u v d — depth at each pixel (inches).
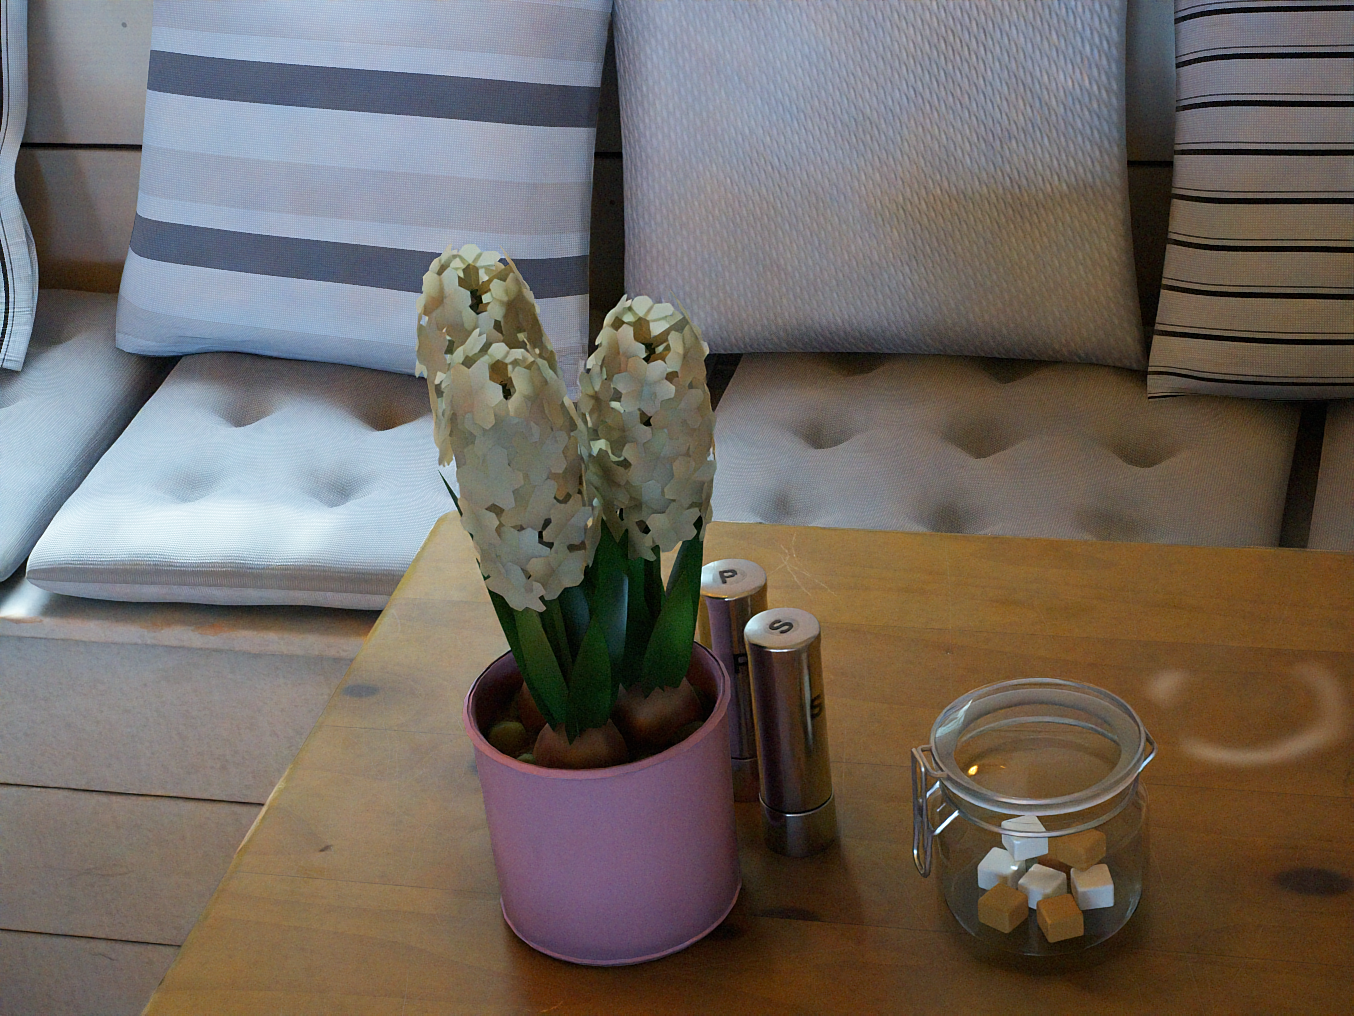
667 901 47.94
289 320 86.98
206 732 83.84
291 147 85.49
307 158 85.33
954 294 83.37
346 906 50.57
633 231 86.65
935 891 48.17
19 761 86.26
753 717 49.68
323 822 52.76
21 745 85.90
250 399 88.15
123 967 89.73
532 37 83.18
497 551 44.64
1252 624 55.46
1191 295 81.78
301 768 54.30
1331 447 80.09
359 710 55.78
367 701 56.02
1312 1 78.74
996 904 47.78
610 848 47.07
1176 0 82.18
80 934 89.43
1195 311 81.64
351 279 85.70
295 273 86.37
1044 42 80.52
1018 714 53.63
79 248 98.49
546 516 44.29
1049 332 83.68
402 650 57.47
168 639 81.63
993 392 83.35
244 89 85.94
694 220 84.91
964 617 56.60
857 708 54.28
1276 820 50.20
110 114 95.41
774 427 83.09
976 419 82.48
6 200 91.26
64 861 87.96
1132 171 87.57
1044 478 78.83
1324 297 79.42
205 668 82.58
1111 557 57.97
